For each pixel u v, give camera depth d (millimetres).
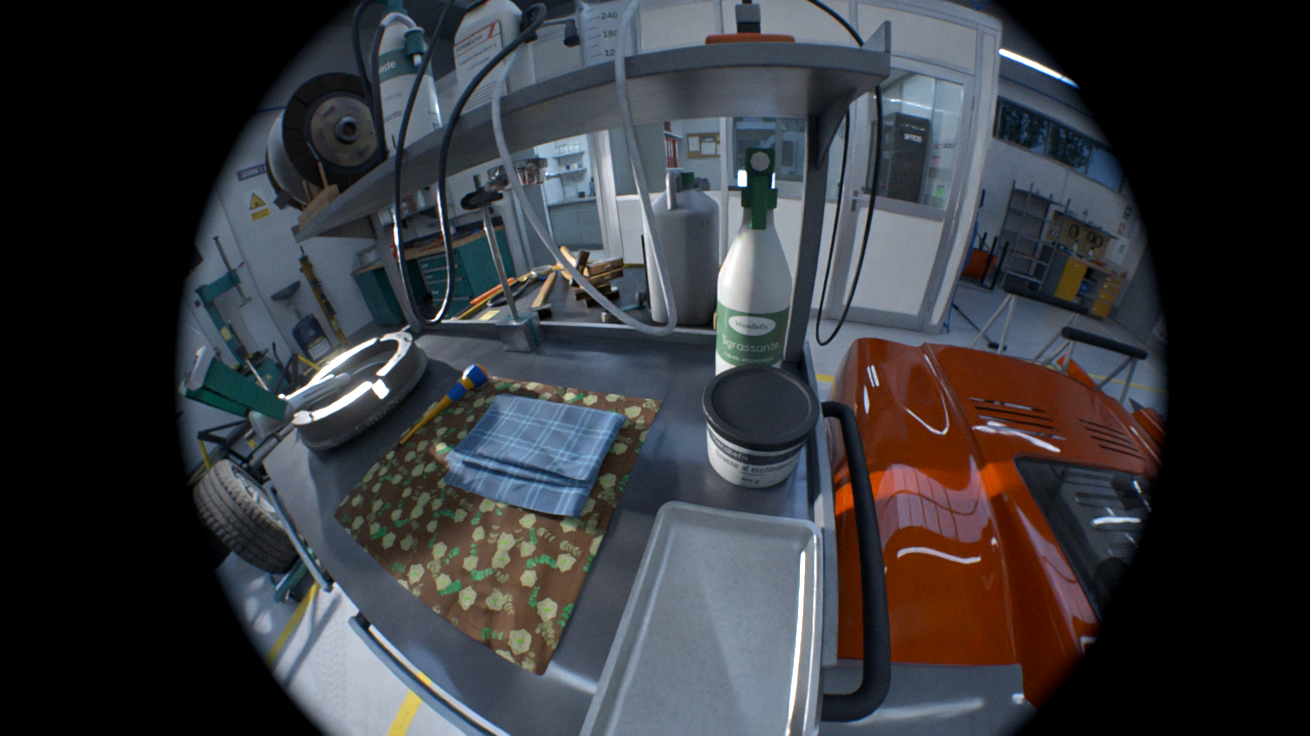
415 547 221
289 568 697
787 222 2072
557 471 285
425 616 171
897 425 754
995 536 443
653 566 209
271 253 1664
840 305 2328
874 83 116
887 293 2146
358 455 316
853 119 1472
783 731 113
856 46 1149
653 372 432
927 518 522
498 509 263
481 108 161
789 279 300
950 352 994
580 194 4285
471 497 273
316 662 485
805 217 309
